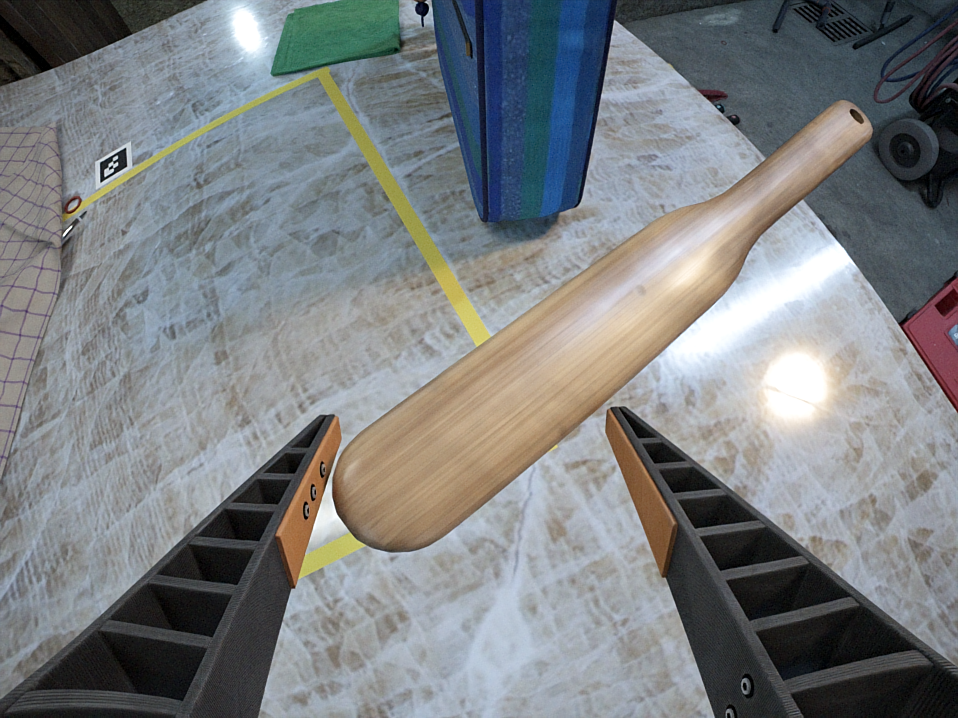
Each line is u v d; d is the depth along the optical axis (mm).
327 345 404
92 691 51
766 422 376
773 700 53
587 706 309
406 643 327
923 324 1132
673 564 92
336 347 403
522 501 361
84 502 357
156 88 539
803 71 1658
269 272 429
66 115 534
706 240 153
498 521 356
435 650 325
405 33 546
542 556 347
